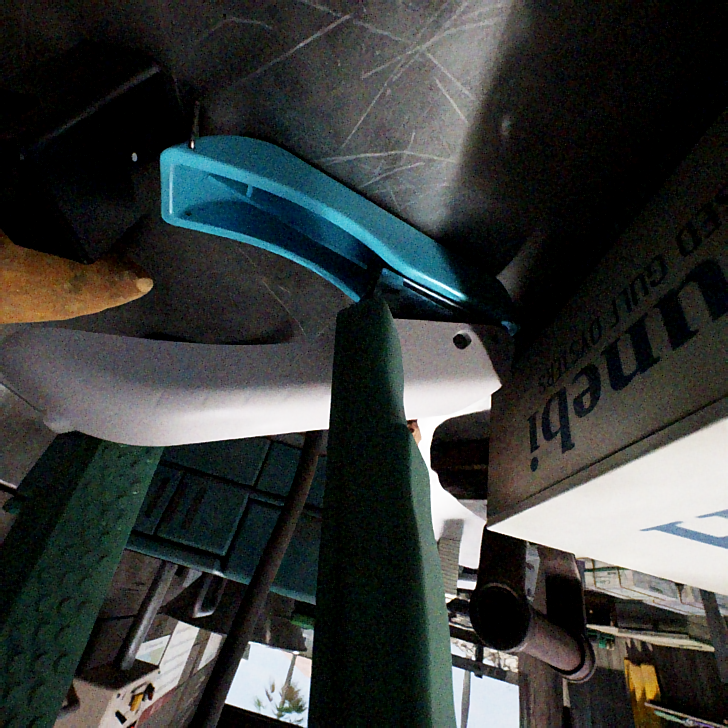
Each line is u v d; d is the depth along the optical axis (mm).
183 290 194
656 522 100
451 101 98
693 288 73
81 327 257
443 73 94
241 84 107
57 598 69
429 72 94
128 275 148
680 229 80
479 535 448
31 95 85
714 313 66
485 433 239
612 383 90
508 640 180
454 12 84
